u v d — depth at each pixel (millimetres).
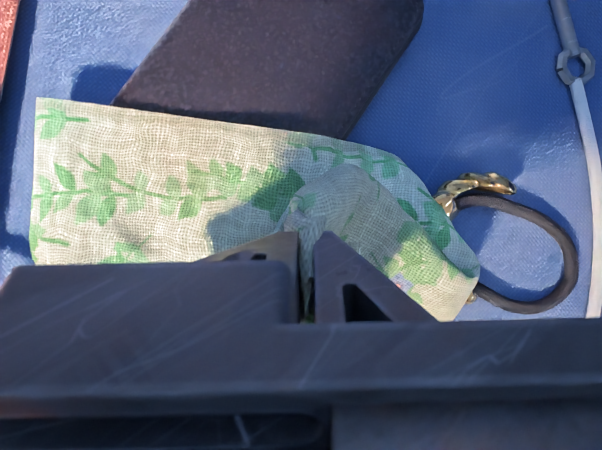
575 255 189
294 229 98
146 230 159
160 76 161
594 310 190
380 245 156
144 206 159
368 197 148
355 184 131
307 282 90
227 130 157
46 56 170
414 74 188
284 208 157
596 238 192
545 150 194
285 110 164
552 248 193
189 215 159
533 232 192
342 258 90
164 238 160
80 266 51
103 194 156
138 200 158
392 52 170
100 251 153
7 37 161
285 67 165
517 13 194
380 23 170
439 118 188
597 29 199
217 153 157
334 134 166
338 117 166
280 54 165
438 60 189
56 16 171
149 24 175
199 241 161
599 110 198
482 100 191
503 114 192
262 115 163
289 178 156
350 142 169
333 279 85
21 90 168
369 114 185
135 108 160
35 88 169
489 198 182
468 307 188
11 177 167
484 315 188
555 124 195
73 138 155
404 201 169
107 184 156
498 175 179
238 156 156
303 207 108
